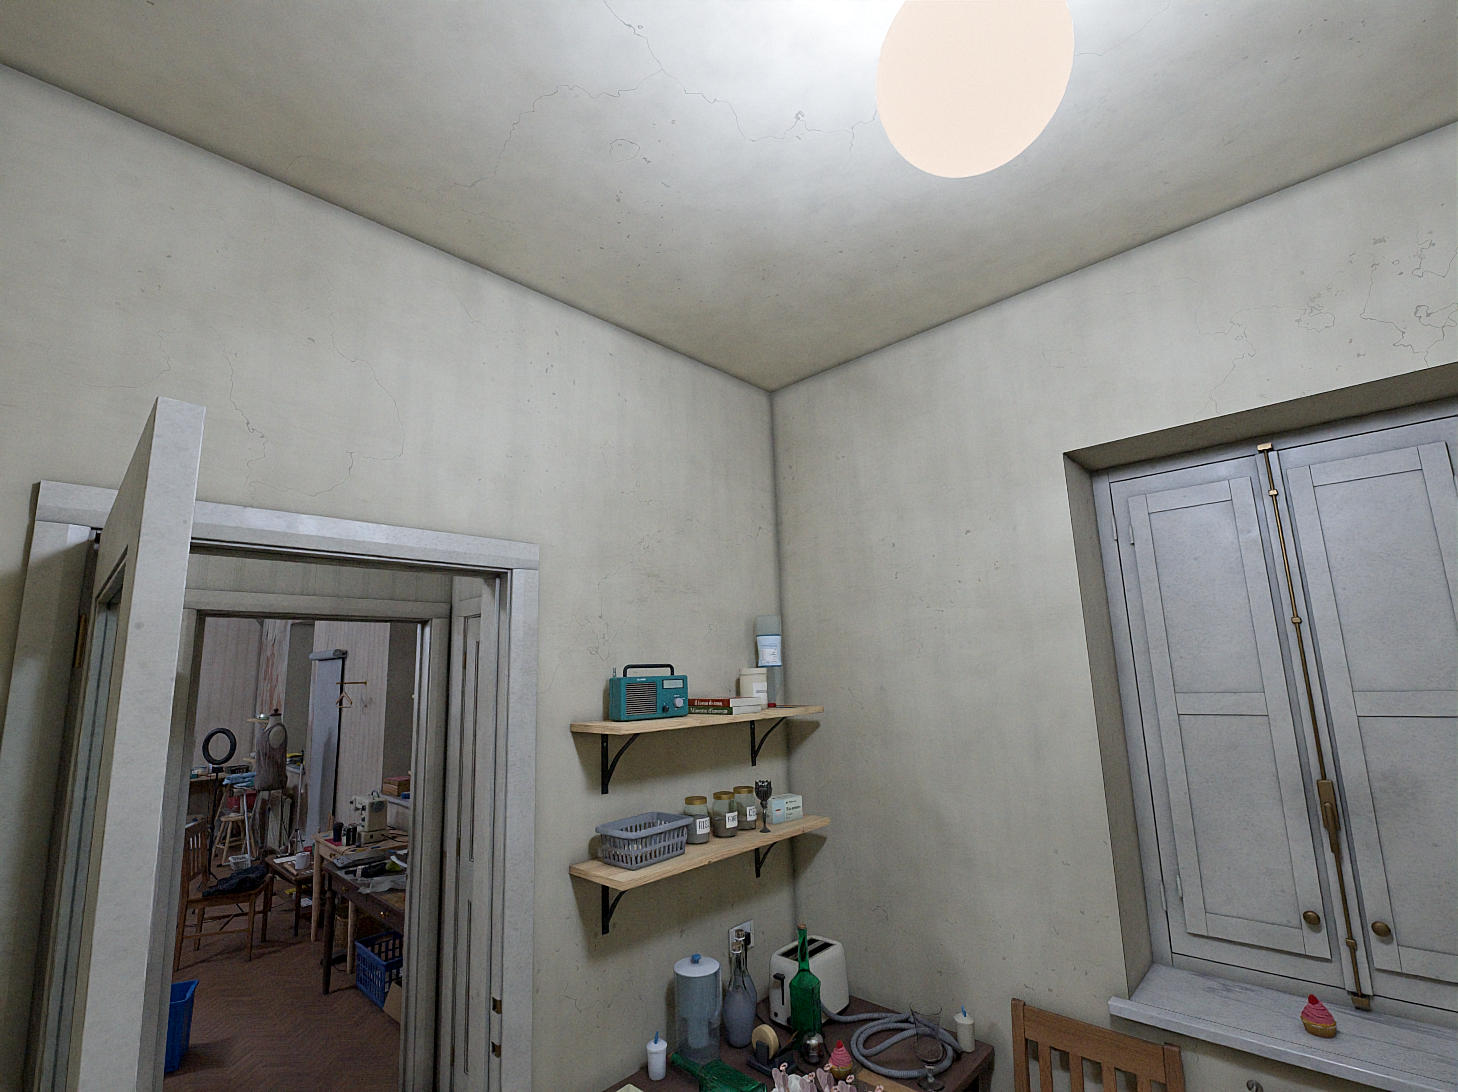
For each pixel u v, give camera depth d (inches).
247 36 46.07
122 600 26.35
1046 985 71.94
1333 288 61.30
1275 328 64.11
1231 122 56.35
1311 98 53.93
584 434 80.94
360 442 61.80
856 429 97.41
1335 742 65.88
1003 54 29.34
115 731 22.99
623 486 84.22
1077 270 77.77
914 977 82.37
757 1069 70.72
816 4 45.43
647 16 45.92
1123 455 78.44
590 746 75.09
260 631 342.12
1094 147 58.94
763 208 65.83
